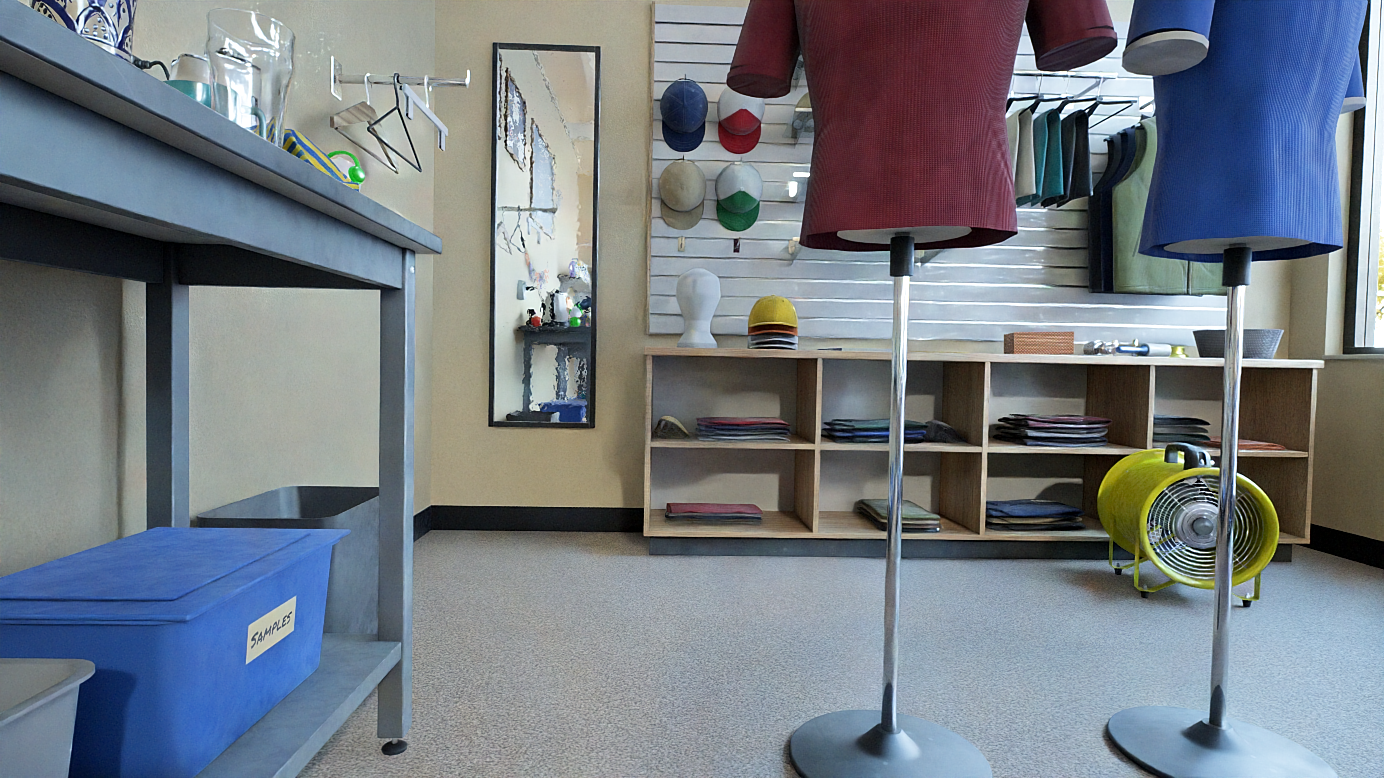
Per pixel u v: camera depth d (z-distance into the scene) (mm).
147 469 1236
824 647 1795
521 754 1280
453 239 2913
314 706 1019
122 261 1134
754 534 2585
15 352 1046
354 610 1532
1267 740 1336
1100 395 2913
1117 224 2719
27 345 1066
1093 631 1943
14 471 1048
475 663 1659
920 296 2963
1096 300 2990
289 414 1817
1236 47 1151
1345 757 1325
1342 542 2787
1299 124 1173
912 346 2993
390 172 2450
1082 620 2027
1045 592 2276
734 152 2913
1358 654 1818
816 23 1188
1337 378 2824
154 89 574
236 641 899
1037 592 2275
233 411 1580
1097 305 3003
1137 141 2751
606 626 1908
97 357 1198
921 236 1277
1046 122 2651
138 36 1277
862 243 1380
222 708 882
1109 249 2809
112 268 1114
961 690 1570
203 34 1455
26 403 1066
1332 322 2878
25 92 508
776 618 1994
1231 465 1291
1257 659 1773
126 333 1262
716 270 2931
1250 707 1517
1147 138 2693
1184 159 1219
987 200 1128
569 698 1496
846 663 1701
